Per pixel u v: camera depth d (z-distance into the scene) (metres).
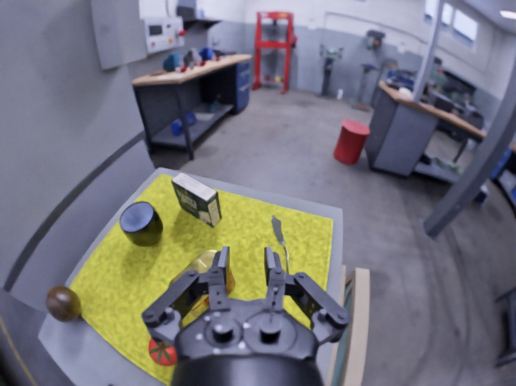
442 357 0.568
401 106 1.356
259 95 3.576
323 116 2.920
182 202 0.401
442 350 0.605
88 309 0.228
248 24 3.328
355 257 1.179
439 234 1.285
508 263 0.897
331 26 2.947
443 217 1.118
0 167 0.152
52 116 0.270
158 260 0.332
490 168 0.720
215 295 0.109
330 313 0.102
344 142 1.843
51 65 0.213
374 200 1.580
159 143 1.884
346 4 2.517
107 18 0.254
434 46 0.874
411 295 0.939
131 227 0.348
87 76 0.330
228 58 2.221
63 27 0.189
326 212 0.446
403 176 1.817
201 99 2.797
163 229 0.364
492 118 2.222
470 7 1.218
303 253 0.362
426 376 0.514
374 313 0.891
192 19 1.645
